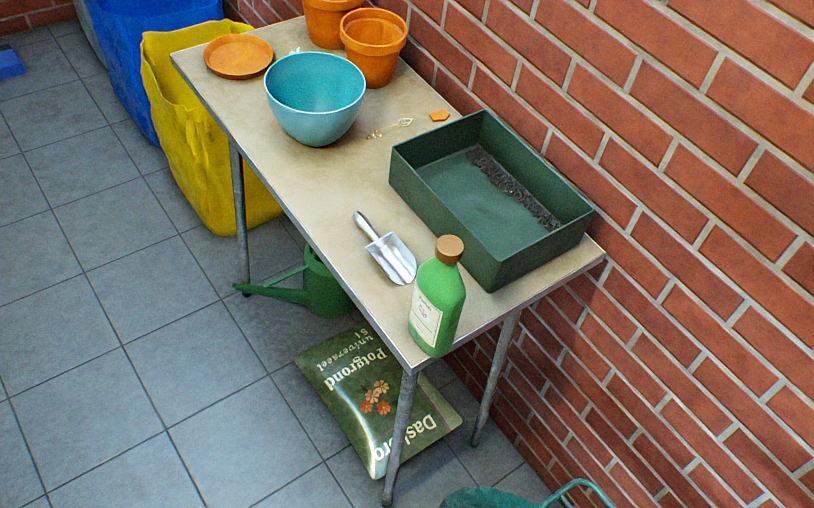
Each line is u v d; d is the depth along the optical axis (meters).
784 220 0.919
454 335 1.013
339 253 1.146
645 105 1.031
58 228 2.161
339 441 1.823
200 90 1.367
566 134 1.199
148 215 2.235
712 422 1.191
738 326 1.057
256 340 1.987
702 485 1.281
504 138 1.275
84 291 2.027
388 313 1.081
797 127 0.852
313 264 1.908
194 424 1.808
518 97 1.264
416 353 1.041
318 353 1.917
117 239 2.160
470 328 1.080
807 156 0.856
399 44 1.350
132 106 2.402
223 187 2.031
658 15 0.950
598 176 1.176
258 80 1.407
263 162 1.260
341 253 1.146
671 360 1.212
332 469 1.773
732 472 1.200
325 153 1.293
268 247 2.207
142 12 2.430
